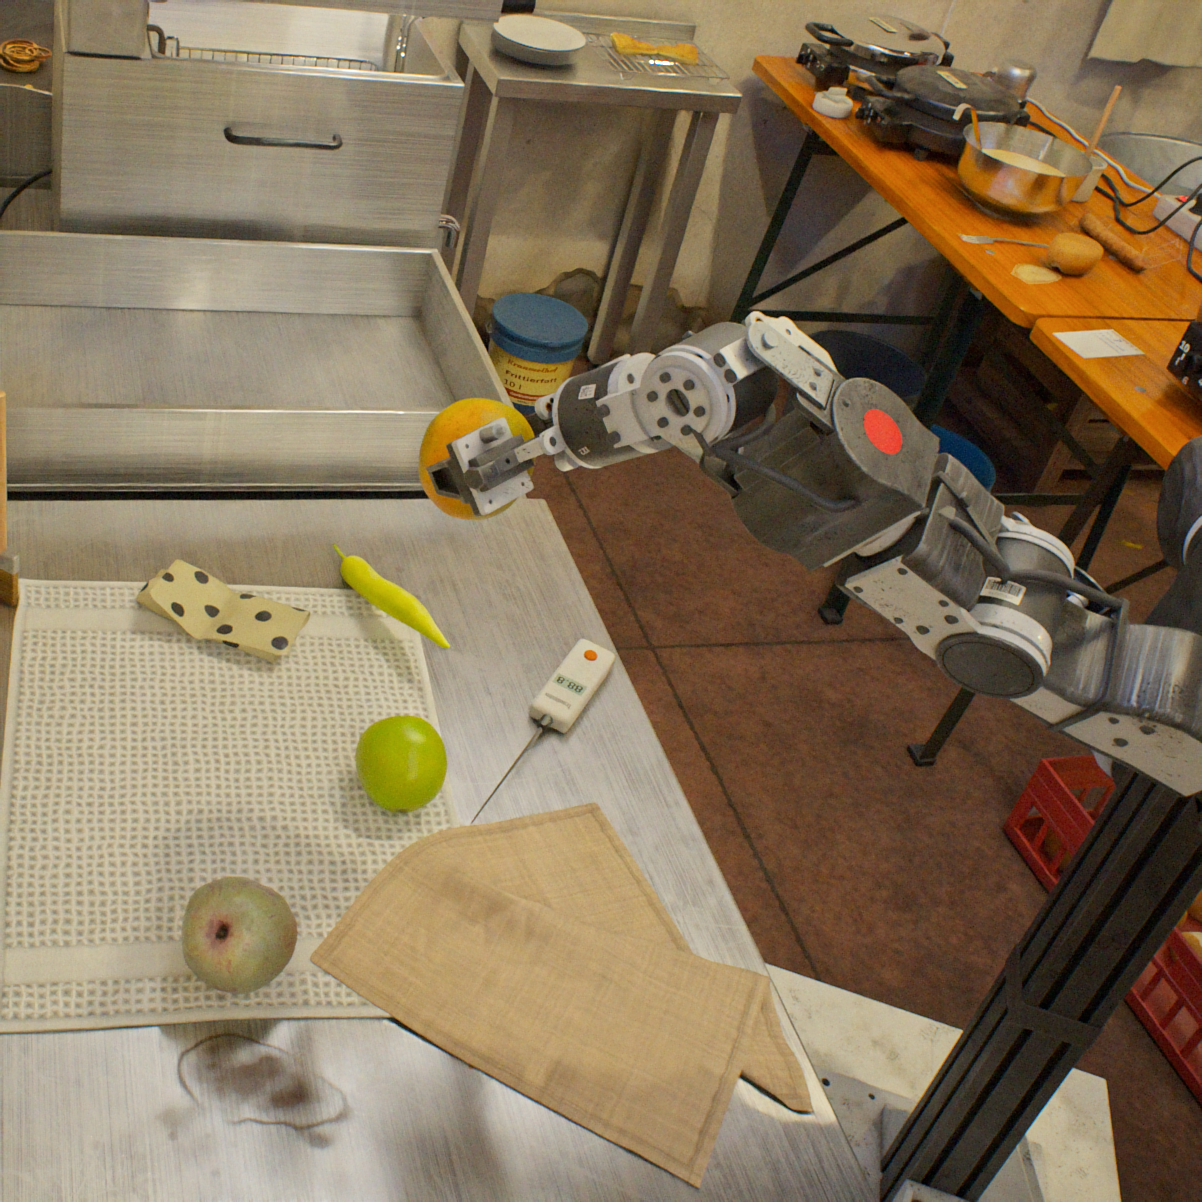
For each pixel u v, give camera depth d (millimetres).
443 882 1046
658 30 3036
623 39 2926
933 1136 1262
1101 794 2567
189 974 967
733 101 2867
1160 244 2574
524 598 1338
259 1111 900
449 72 1647
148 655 1200
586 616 1331
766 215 3390
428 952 1008
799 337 800
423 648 1263
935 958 2217
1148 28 3161
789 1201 907
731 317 3228
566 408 860
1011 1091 1205
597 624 1325
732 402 772
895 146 2764
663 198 3305
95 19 1500
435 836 1092
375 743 1081
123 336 1611
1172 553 1081
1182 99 3442
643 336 3197
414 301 1734
